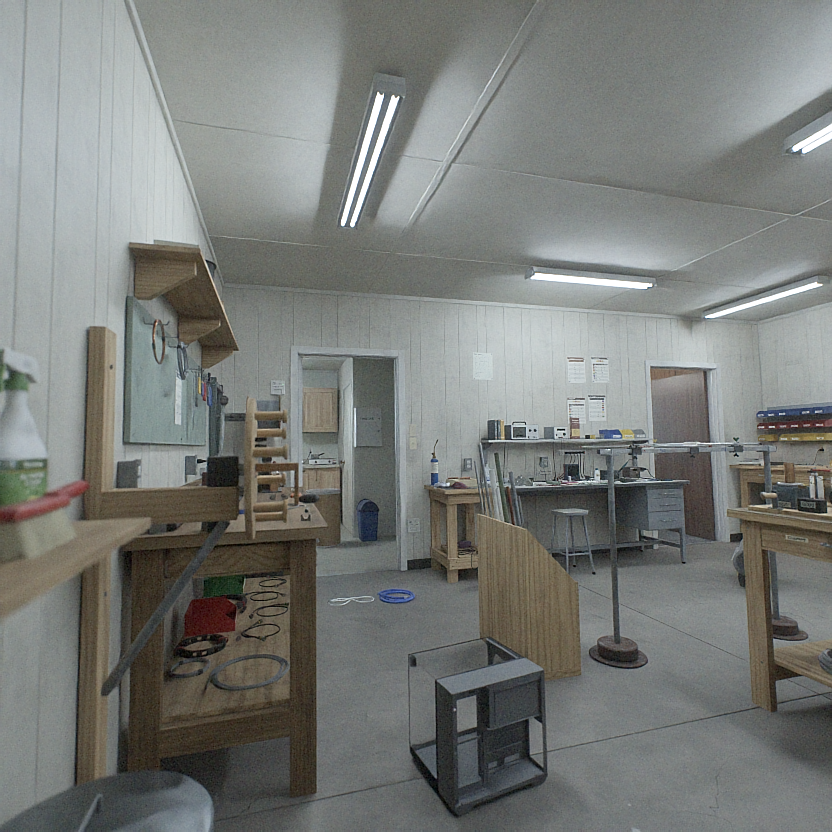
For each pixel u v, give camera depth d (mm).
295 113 2137
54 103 1070
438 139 2333
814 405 5338
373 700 2242
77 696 1203
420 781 1696
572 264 3987
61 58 1104
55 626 1082
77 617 1201
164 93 2005
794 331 5558
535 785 1662
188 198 2678
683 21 1699
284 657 2004
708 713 2094
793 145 2300
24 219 945
